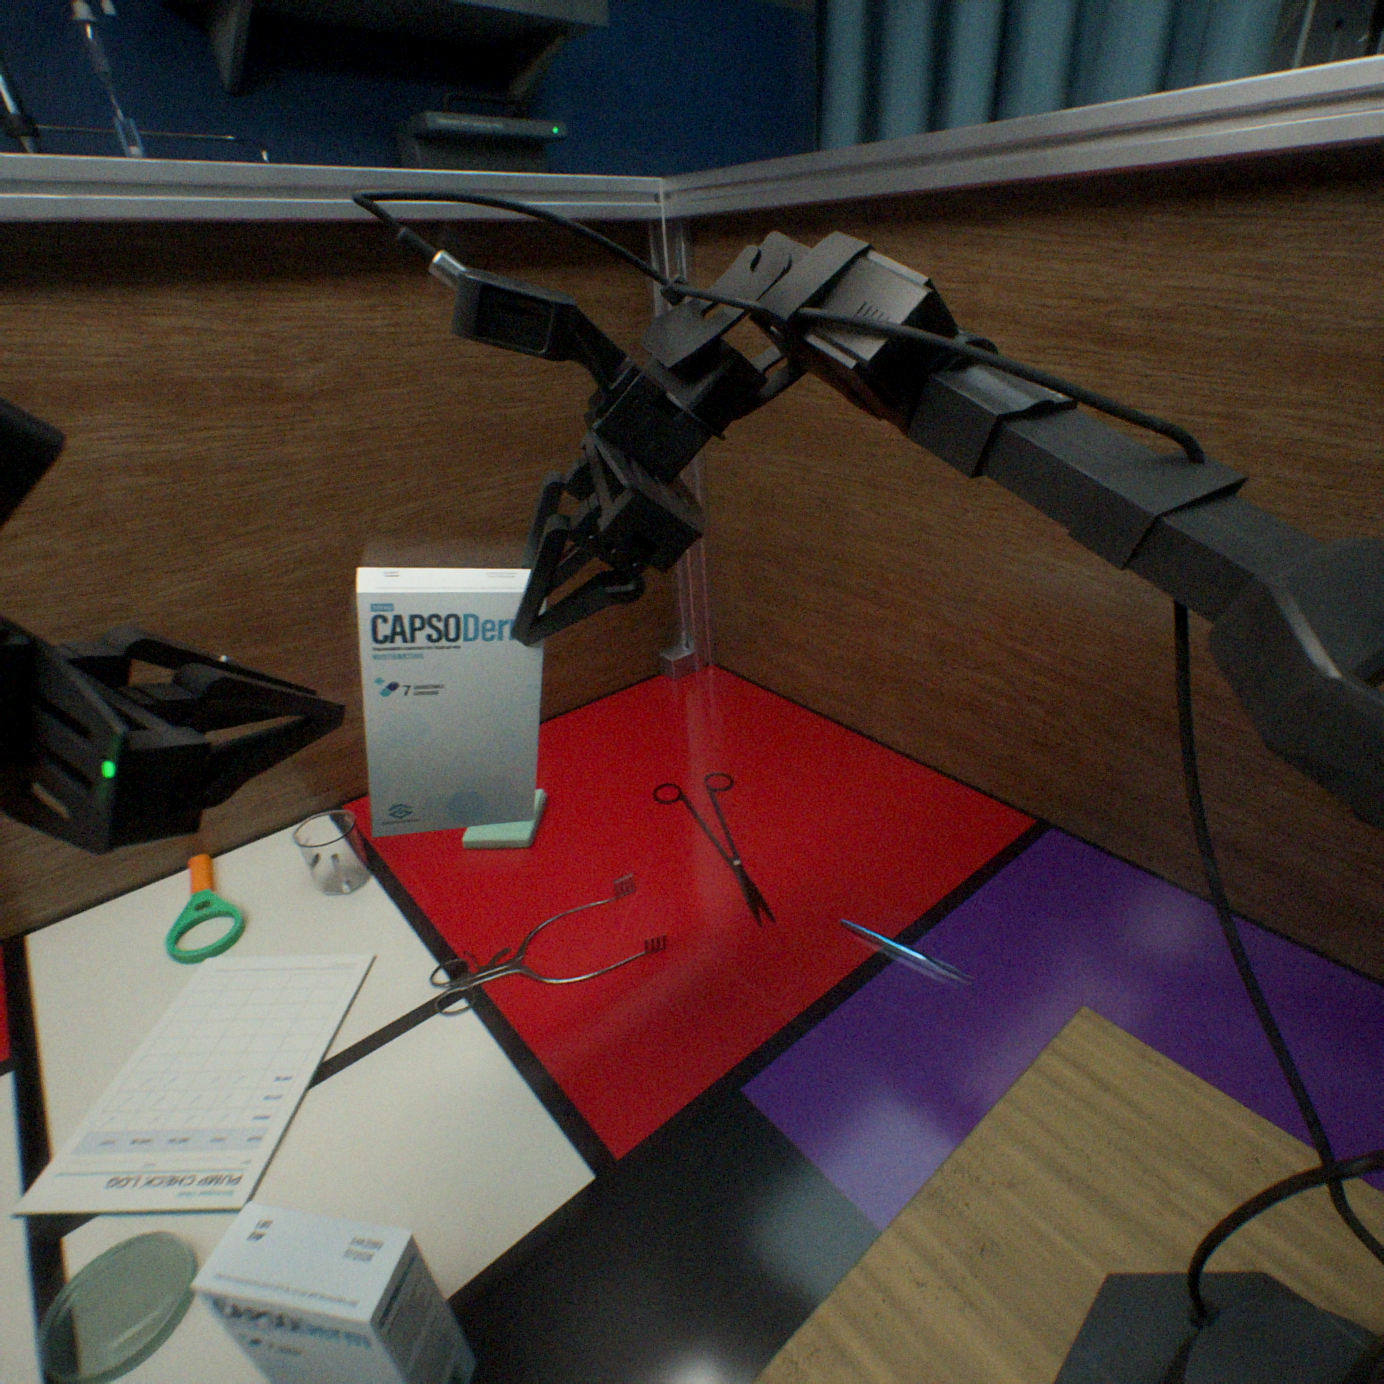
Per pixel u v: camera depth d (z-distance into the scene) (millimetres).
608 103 1547
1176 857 724
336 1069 594
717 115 1711
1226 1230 272
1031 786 819
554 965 675
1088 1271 445
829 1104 554
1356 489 524
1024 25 1392
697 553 1077
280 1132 547
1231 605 218
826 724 1006
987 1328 423
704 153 1723
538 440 897
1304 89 444
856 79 1673
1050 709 767
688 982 654
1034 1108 529
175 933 712
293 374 716
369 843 830
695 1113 552
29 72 1039
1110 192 566
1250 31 1196
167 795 235
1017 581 742
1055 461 253
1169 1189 481
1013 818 826
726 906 730
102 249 606
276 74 1203
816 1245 476
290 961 683
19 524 631
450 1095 572
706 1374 423
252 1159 531
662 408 361
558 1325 445
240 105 1188
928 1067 577
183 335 655
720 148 1744
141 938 722
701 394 356
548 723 1036
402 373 777
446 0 1113
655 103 1610
